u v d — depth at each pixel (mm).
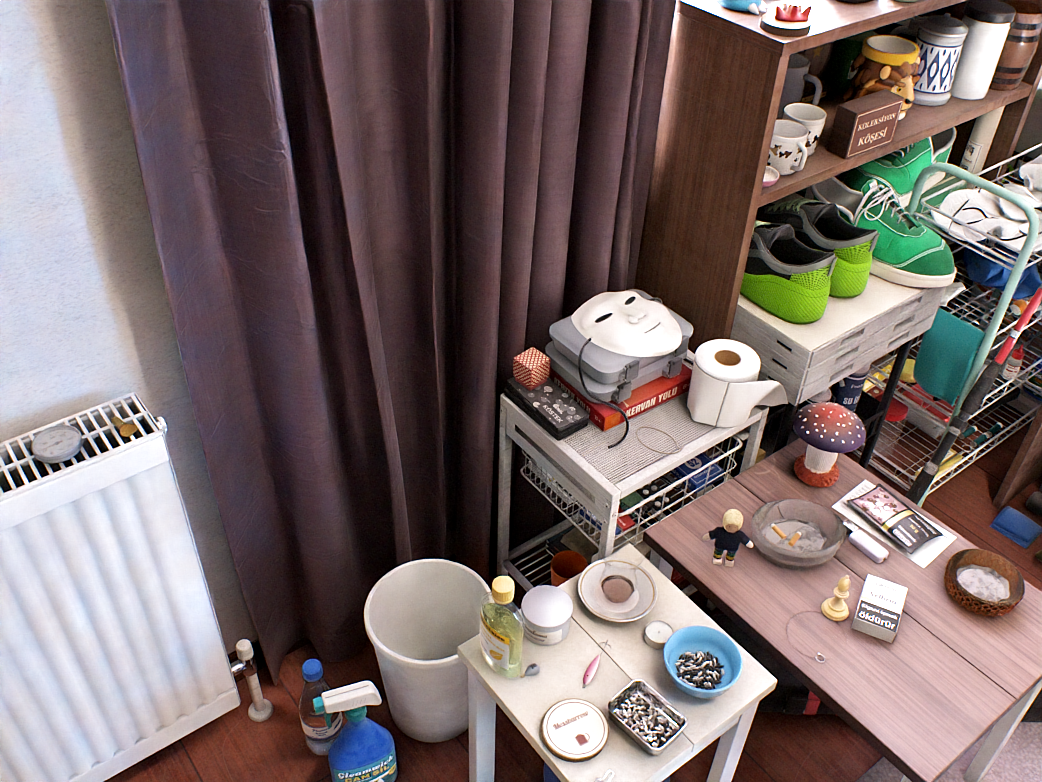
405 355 1534
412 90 1227
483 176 1312
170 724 1486
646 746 1207
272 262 1214
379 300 1443
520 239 1407
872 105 1540
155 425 1197
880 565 1444
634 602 1397
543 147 1378
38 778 1375
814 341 1526
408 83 1226
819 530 1476
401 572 1608
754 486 1567
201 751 1633
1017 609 1386
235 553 1464
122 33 958
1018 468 2036
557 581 1707
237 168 1146
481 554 1808
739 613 1372
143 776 1596
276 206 1158
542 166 1396
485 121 1261
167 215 1122
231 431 1385
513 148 1326
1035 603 1395
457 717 1619
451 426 1710
